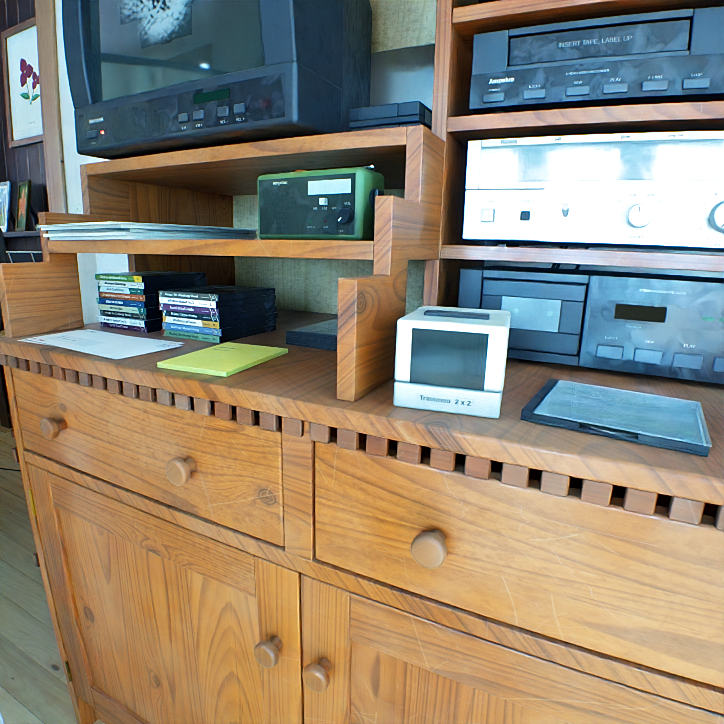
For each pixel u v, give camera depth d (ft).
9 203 6.807
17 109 6.648
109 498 2.135
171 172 2.461
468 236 1.982
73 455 2.197
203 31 1.882
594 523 1.176
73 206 5.780
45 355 2.047
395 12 2.783
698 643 1.114
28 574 4.395
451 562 1.387
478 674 1.427
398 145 1.744
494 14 1.751
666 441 1.143
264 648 1.723
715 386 1.733
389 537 1.468
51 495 2.386
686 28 1.501
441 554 1.292
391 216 1.538
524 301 2.029
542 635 1.319
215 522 1.850
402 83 3.248
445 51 1.849
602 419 1.275
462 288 2.040
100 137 2.260
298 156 2.001
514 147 1.857
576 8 1.648
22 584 4.252
